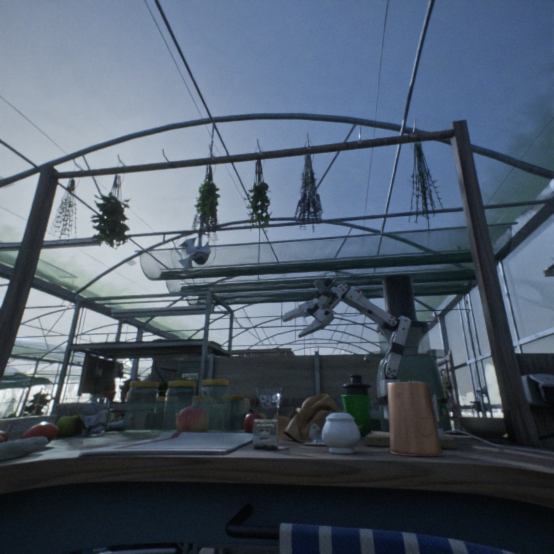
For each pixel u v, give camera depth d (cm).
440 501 52.6
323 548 43.4
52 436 79.2
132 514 58.6
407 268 339.2
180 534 56.5
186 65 300.9
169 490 58.8
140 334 730.3
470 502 52.1
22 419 92.3
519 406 81.3
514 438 80.0
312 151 115.6
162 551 217.4
